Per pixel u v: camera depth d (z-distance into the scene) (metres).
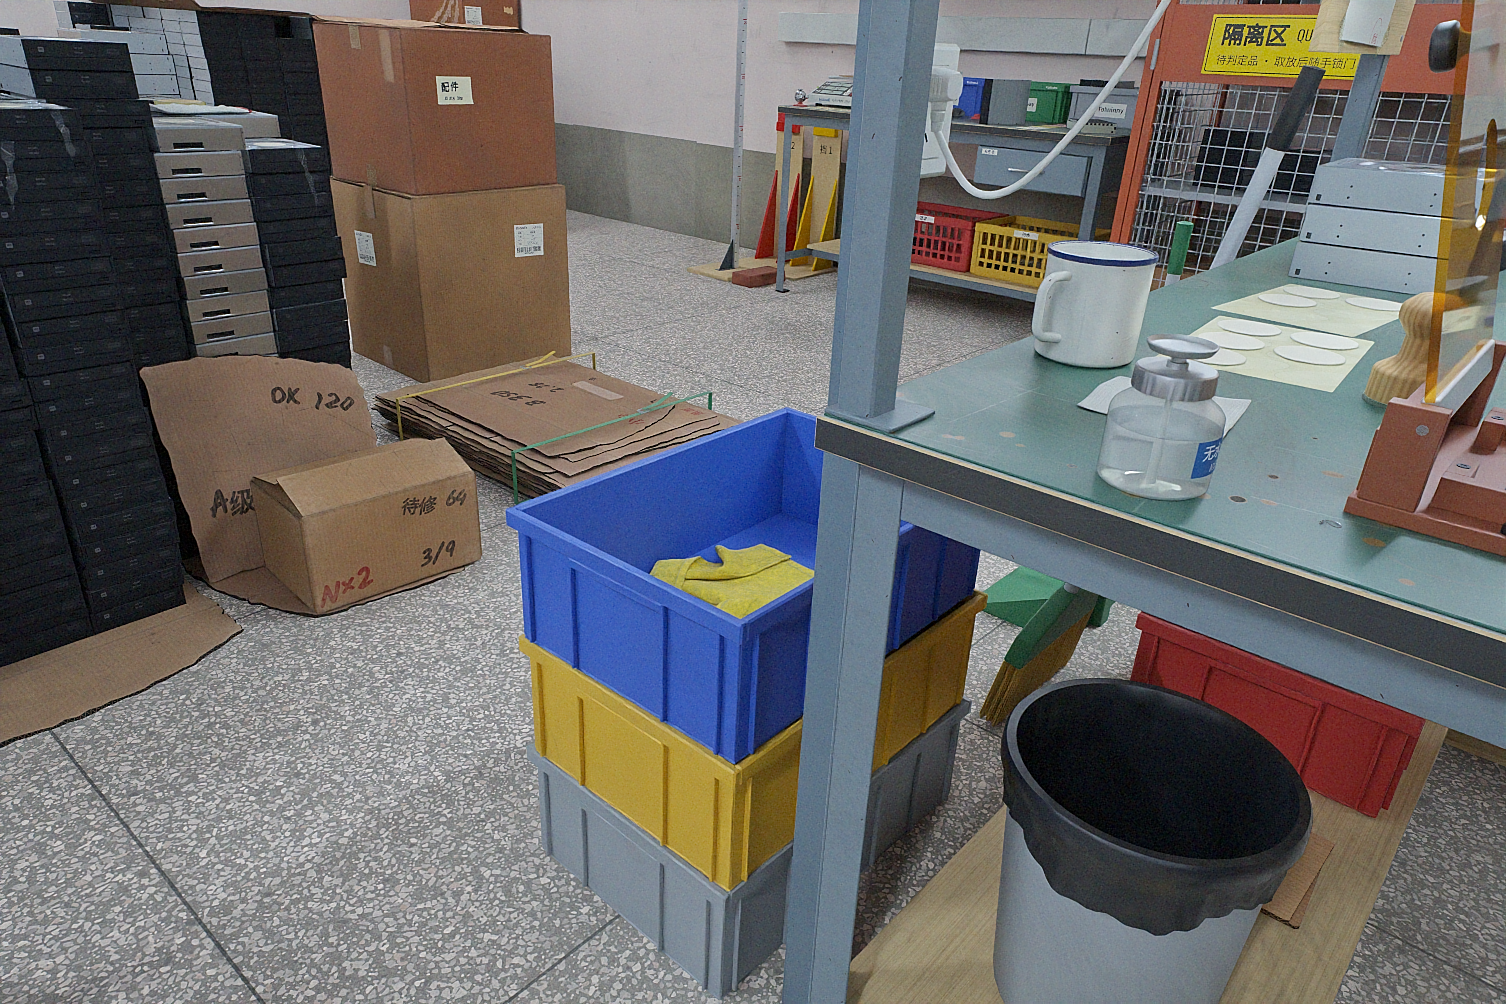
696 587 1.264
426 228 2.847
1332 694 1.179
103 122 1.662
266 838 1.338
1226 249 1.290
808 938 1.043
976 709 1.659
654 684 1.037
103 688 1.607
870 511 0.715
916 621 1.215
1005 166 3.491
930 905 1.046
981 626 1.898
